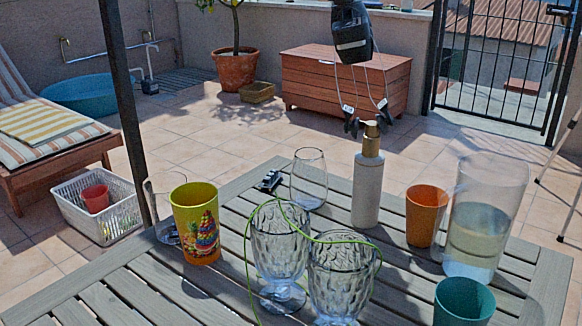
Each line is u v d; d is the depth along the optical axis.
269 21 3.833
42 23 3.462
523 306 0.588
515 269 0.662
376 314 0.590
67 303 0.611
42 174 1.941
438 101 3.592
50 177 2.158
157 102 3.683
